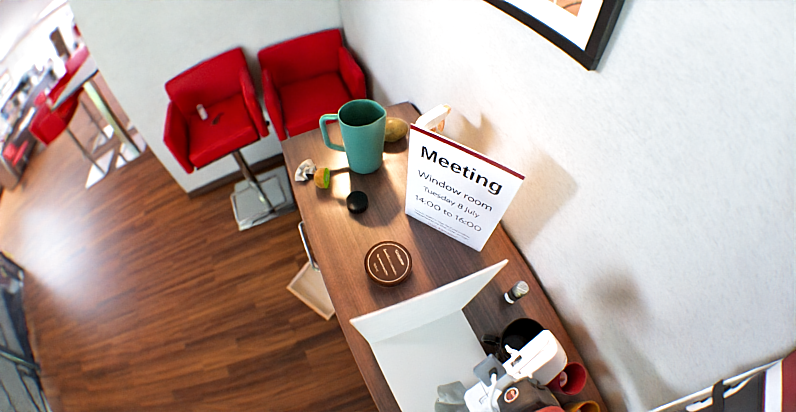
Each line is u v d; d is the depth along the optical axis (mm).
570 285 542
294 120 1282
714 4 107
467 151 463
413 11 711
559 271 567
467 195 550
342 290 633
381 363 549
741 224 165
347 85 1407
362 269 660
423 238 703
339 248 687
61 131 1300
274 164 1988
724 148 173
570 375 515
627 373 403
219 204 1806
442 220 669
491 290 633
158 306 1393
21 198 1841
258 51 1267
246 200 1809
